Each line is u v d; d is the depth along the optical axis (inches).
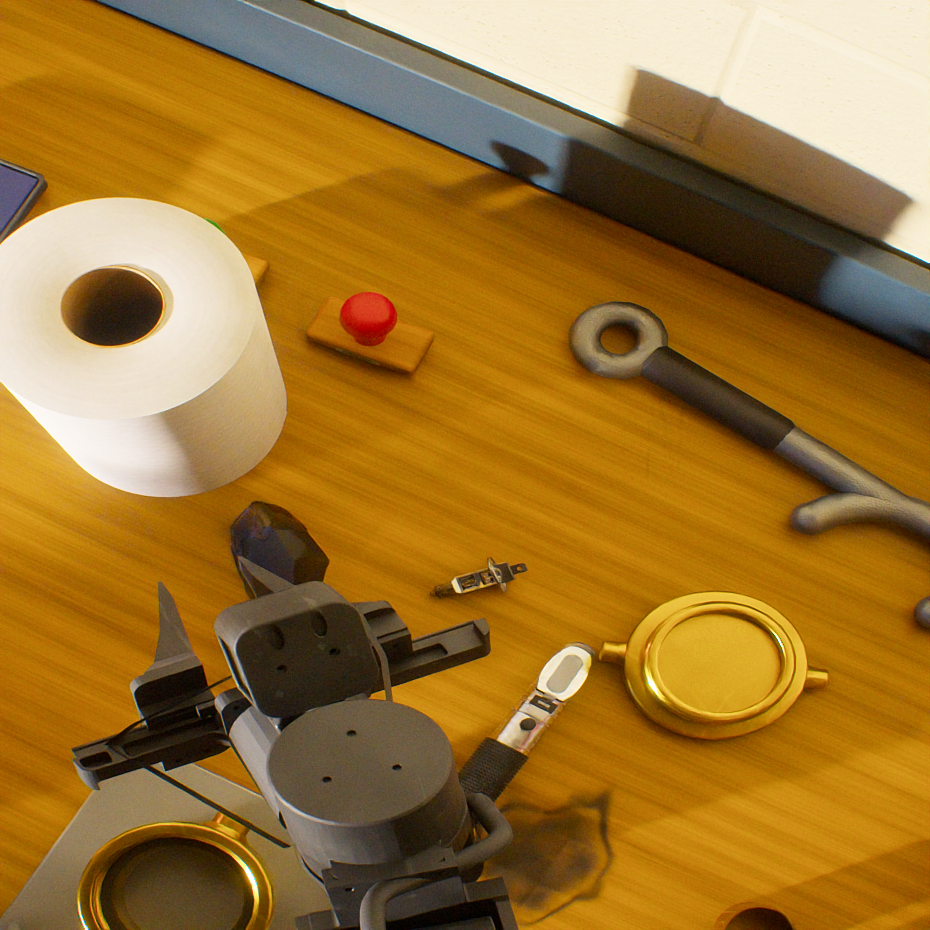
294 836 29.26
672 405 46.36
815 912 43.99
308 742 29.01
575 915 43.83
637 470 46.01
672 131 42.58
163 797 43.78
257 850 43.60
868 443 46.32
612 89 41.78
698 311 46.86
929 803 44.59
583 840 44.19
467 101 44.02
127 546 45.26
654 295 46.91
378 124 47.60
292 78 47.64
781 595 45.50
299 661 30.20
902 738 44.89
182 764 33.76
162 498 45.52
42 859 43.70
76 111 47.45
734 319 46.85
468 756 44.51
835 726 44.90
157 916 43.22
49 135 47.30
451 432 46.06
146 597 45.03
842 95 37.01
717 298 46.94
